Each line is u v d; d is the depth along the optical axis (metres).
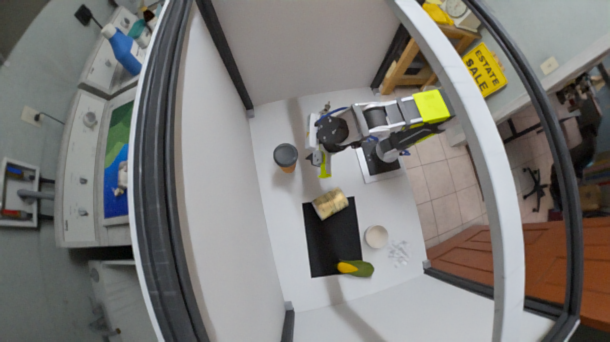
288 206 0.755
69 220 0.411
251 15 0.415
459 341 0.248
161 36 0.174
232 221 0.377
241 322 0.266
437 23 0.826
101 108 0.617
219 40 0.445
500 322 0.090
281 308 0.590
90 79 0.543
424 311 0.430
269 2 0.387
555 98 0.809
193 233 0.221
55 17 0.304
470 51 0.960
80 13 0.440
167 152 0.158
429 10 0.821
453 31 0.841
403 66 1.263
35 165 0.348
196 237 0.225
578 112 0.809
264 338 0.336
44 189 0.388
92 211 0.522
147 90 0.154
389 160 0.696
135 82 0.682
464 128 0.138
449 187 1.473
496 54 0.792
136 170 0.135
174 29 0.176
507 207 0.110
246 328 0.275
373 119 0.395
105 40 0.594
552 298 0.225
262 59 0.590
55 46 0.367
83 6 0.441
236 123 0.589
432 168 1.511
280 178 0.779
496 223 0.113
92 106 0.567
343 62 0.680
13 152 0.239
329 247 0.720
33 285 0.226
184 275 0.136
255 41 0.508
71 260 0.455
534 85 0.173
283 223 0.741
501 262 0.104
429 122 0.381
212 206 0.300
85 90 0.553
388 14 0.462
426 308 0.440
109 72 0.651
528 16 0.424
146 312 0.696
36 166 0.354
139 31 0.627
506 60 0.731
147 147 0.147
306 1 0.403
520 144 1.573
